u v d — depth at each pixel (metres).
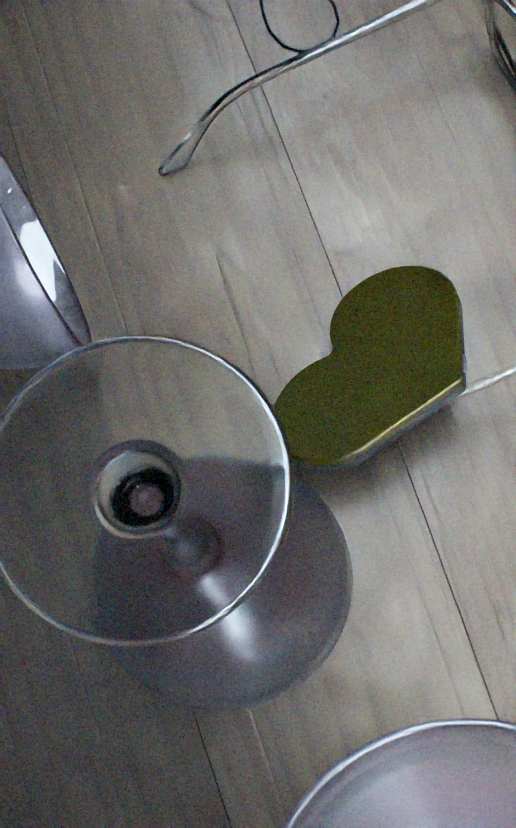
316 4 0.547
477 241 0.513
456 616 0.480
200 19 0.551
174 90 0.545
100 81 0.550
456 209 0.518
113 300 0.525
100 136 0.543
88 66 0.552
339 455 0.462
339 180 0.526
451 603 0.481
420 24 0.539
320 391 0.484
